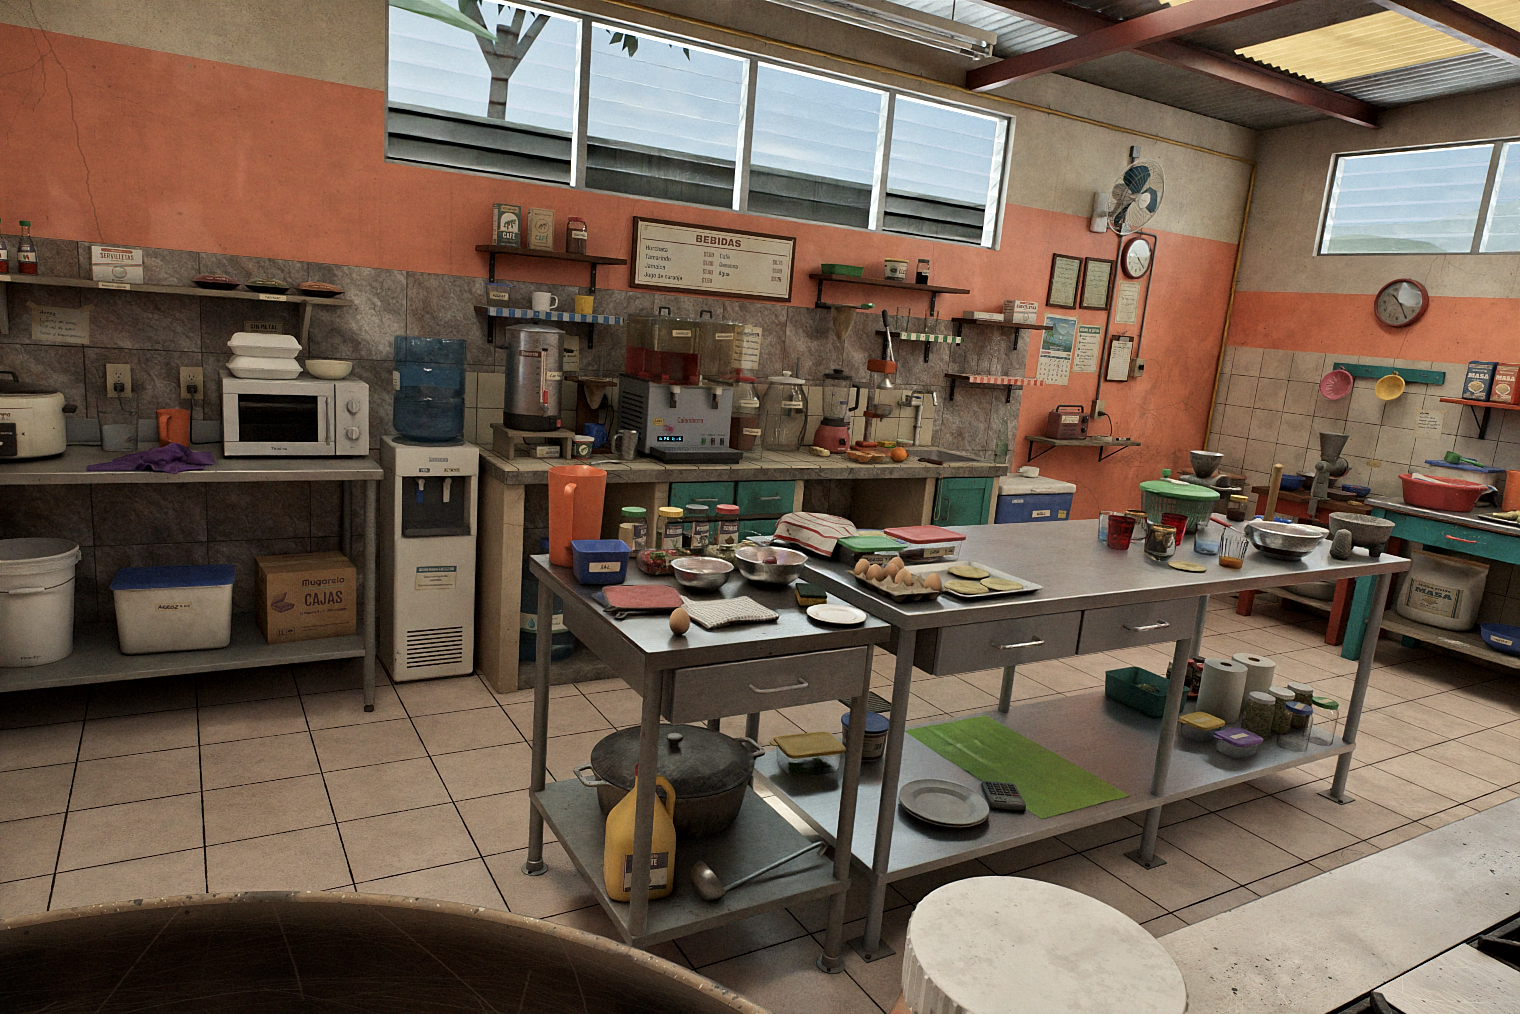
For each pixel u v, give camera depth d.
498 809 2.958
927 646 2.324
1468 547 4.662
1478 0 3.996
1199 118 5.932
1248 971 1.115
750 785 2.951
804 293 4.788
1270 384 6.231
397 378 3.665
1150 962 0.544
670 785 2.191
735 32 4.289
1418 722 4.343
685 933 2.104
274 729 3.351
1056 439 5.674
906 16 3.809
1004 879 0.615
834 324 4.779
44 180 3.222
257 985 0.441
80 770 2.977
